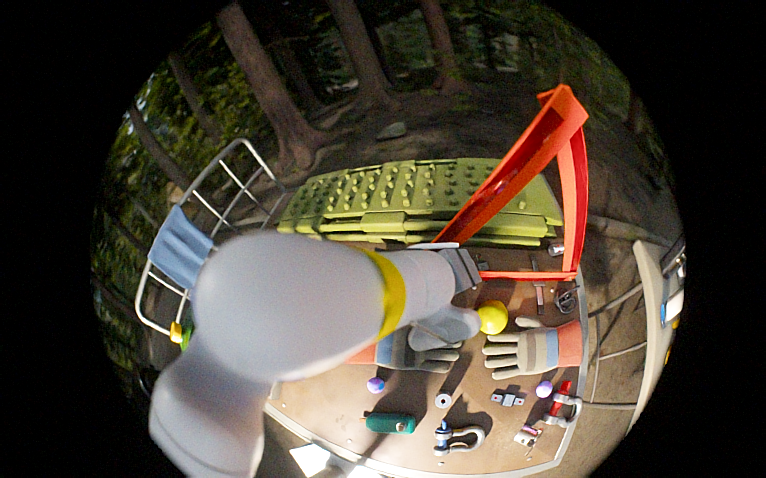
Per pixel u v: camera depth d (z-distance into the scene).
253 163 3.989
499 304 0.297
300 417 0.313
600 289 0.639
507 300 0.349
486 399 0.256
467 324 0.152
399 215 0.450
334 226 0.506
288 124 2.199
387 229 0.464
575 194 0.138
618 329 0.433
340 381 0.353
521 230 0.346
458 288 0.194
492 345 0.298
